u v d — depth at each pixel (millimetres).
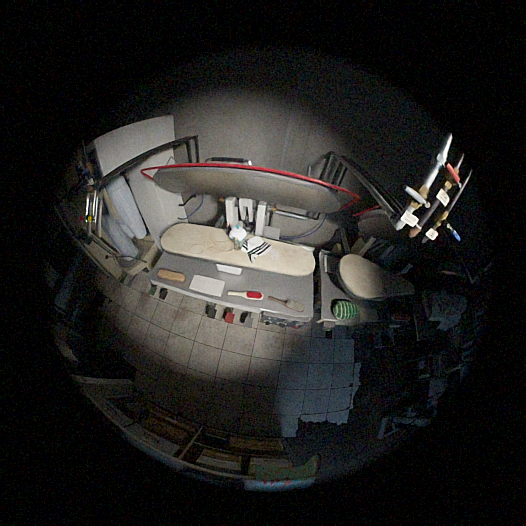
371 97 398
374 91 332
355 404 1094
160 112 627
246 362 1371
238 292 973
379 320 979
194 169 581
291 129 857
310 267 944
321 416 1027
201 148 1048
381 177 980
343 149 898
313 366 1409
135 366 1025
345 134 780
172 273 941
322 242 1845
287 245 1028
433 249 656
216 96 608
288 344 1543
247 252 930
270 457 457
